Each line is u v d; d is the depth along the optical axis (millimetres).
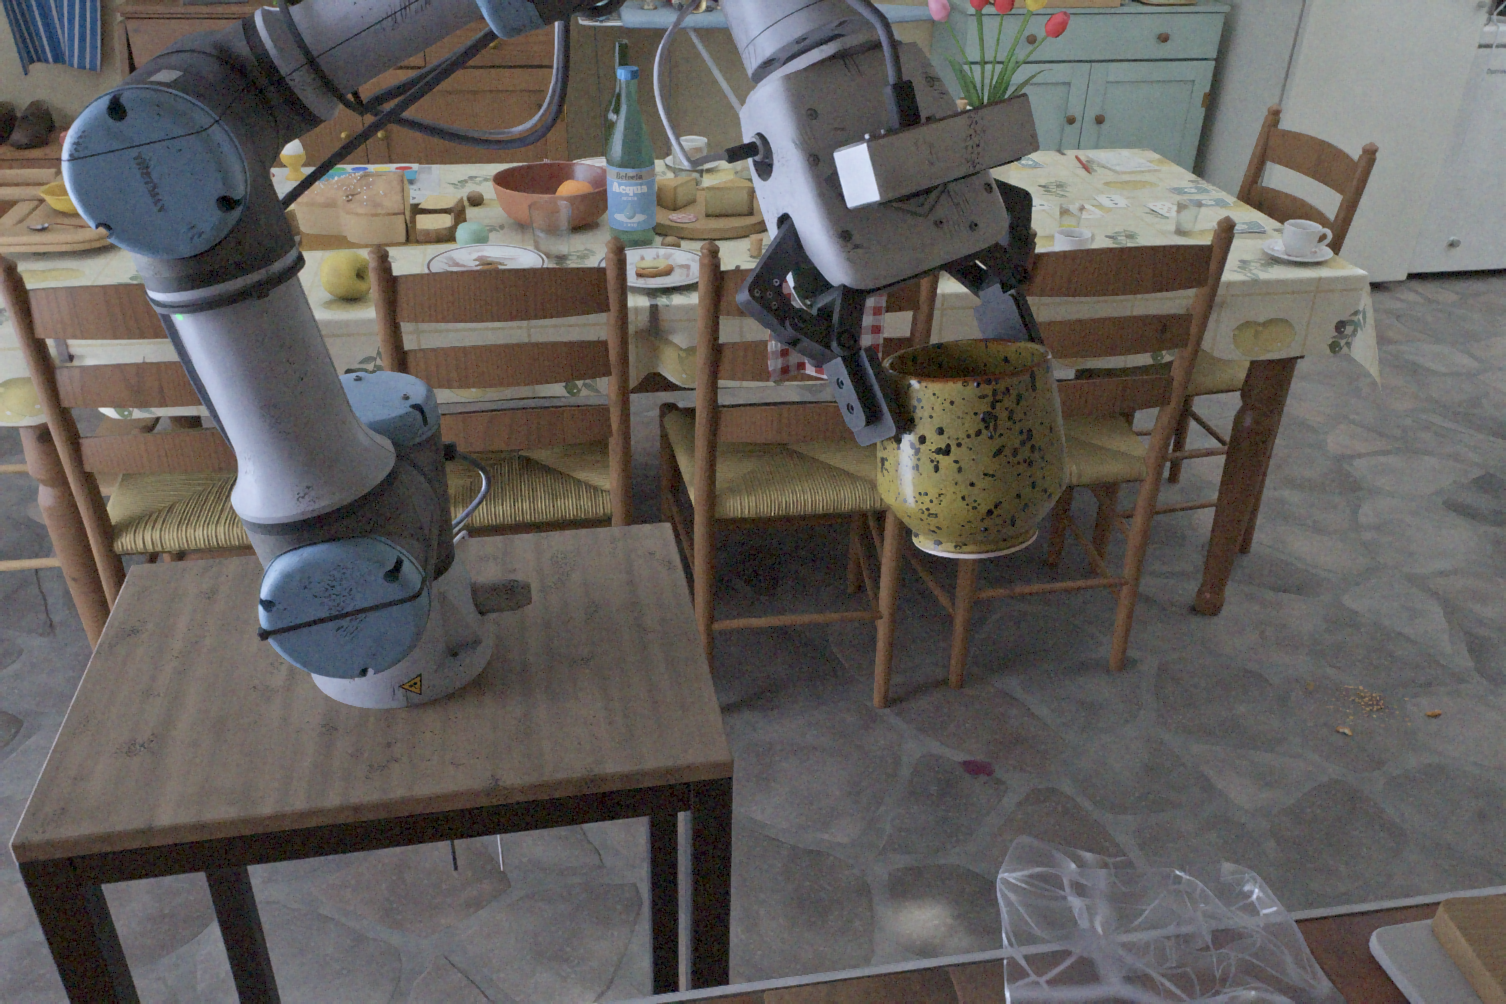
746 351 1869
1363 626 2564
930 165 501
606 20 3762
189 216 564
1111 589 2402
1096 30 4018
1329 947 696
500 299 1770
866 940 1836
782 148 528
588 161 2638
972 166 512
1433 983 665
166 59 606
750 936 1837
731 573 2681
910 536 2831
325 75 645
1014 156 524
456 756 807
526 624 934
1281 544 2838
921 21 4253
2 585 2581
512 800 791
